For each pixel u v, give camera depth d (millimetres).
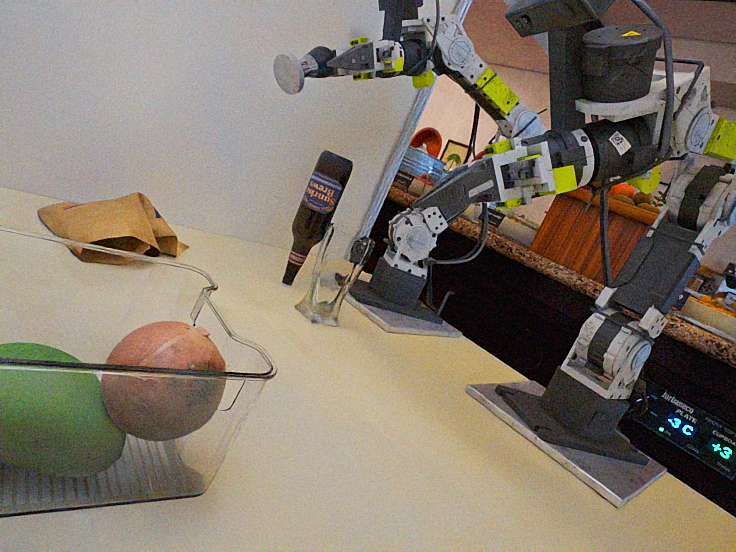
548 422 686
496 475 528
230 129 912
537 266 1465
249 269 855
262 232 1058
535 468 584
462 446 559
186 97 838
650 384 1306
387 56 737
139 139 819
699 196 636
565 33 420
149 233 664
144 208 700
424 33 858
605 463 659
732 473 1172
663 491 686
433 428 571
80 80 732
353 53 741
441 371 772
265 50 890
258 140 958
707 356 1209
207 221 964
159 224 705
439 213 928
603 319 676
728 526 665
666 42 414
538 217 8125
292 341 637
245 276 809
